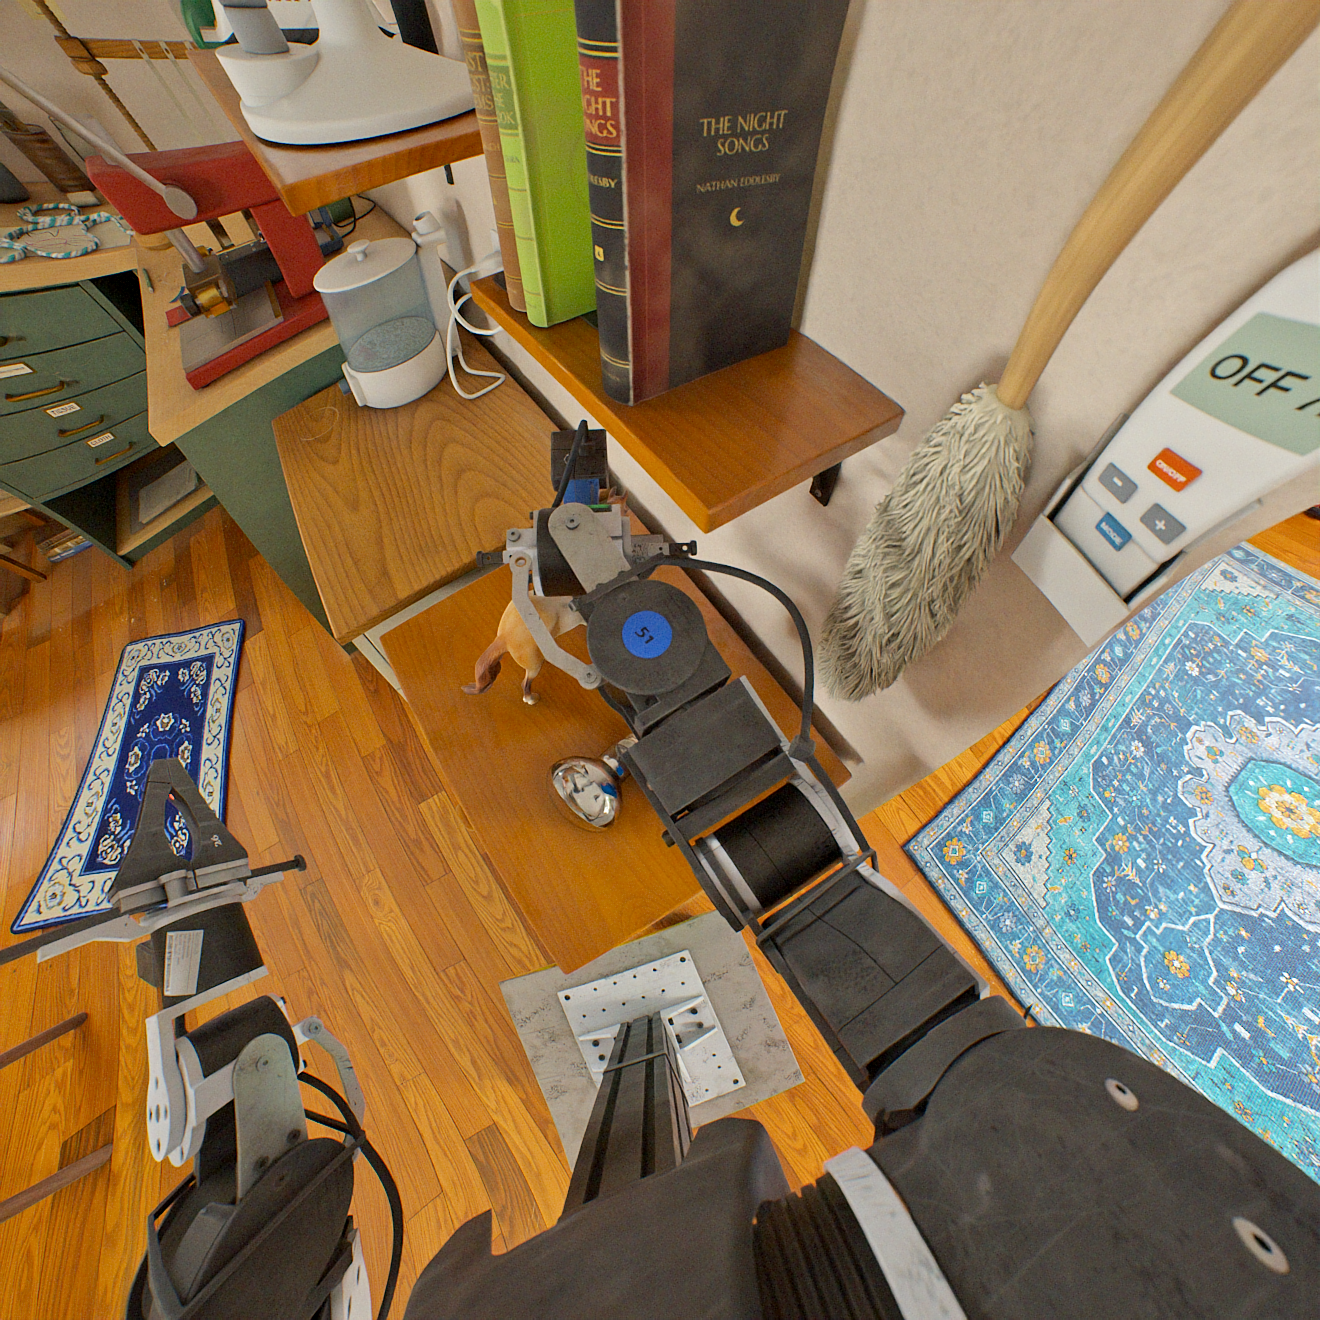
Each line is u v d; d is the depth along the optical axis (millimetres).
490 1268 150
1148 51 141
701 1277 116
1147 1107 123
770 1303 112
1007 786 1312
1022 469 215
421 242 689
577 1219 155
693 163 198
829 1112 962
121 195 593
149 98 1322
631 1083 373
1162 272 156
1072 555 219
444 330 839
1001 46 162
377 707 1457
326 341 843
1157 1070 131
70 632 1580
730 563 620
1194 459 156
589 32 147
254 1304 209
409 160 311
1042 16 152
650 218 213
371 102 313
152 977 276
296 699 1465
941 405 282
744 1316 106
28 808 1279
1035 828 1250
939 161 194
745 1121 186
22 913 1141
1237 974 1051
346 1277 237
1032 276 191
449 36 467
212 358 752
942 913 1176
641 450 294
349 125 310
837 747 616
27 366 1175
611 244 222
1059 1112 124
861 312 292
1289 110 129
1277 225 136
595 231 222
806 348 335
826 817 289
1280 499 159
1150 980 1045
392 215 1084
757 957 1159
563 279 320
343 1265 234
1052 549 229
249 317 793
